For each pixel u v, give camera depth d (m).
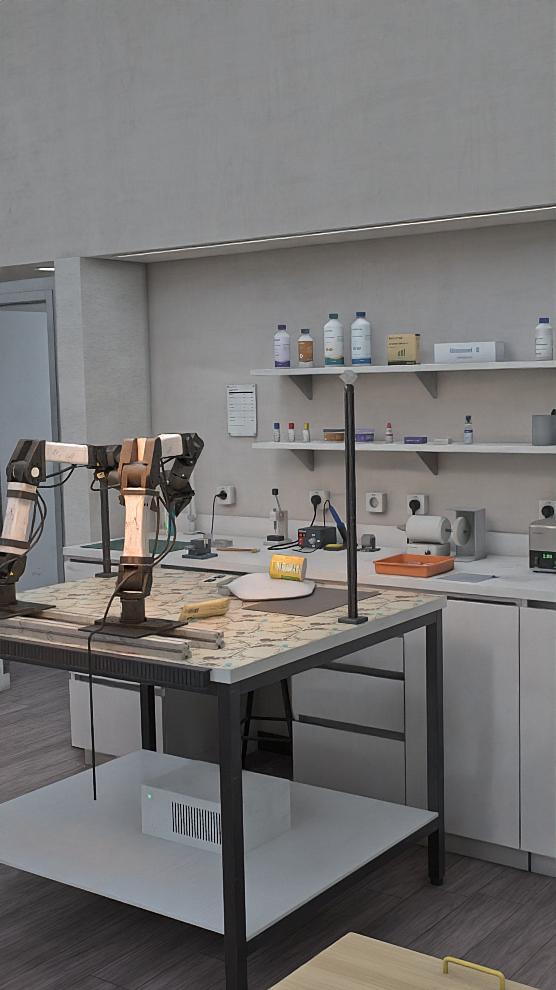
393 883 3.627
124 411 5.035
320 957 2.386
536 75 3.612
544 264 4.041
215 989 3.018
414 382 4.383
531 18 3.605
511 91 3.664
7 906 3.531
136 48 4.550
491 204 3.739
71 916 3.454
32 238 4.986
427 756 3.579
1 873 3.772
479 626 3.642
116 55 4.614
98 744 4.697
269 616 3.293
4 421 8.216
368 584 3.891
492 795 3.669
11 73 4.970
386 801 3.906
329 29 4.032
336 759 4.011
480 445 4.047
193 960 3.173
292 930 3.333
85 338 4.835
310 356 4.505
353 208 4.041
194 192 4.446
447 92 3.793
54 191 4.884
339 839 3.384
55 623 3.067
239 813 2.759
